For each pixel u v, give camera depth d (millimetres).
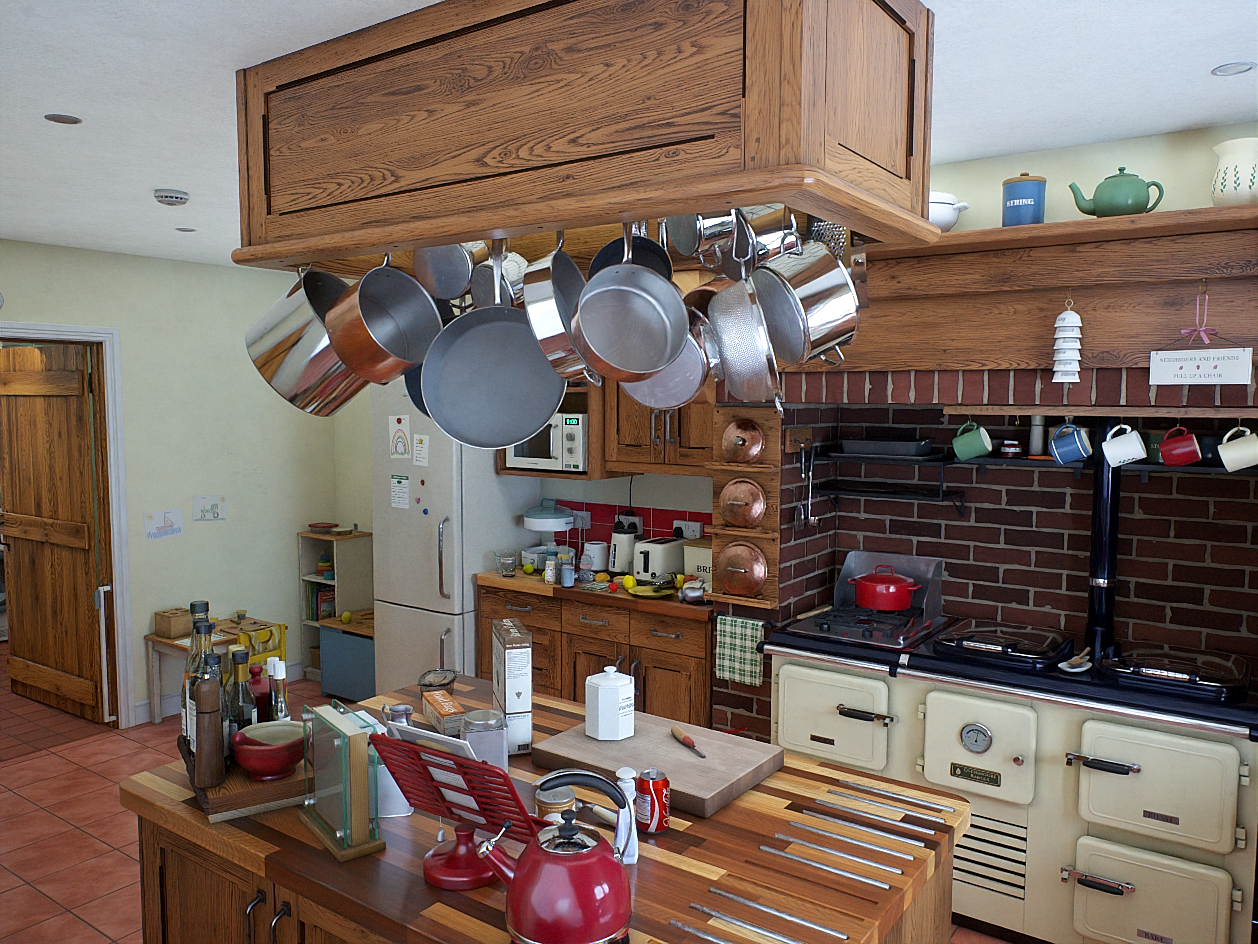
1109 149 2672
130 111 2423
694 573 4177
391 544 4703
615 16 1529
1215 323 2541
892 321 3053
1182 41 1922
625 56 1523
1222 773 2603
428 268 2059
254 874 1837
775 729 3427
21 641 5462
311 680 5837
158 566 5107
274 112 2063
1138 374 2667
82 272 4714
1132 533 3319
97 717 5041
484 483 4594
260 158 2088
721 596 3629
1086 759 2794
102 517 4905
